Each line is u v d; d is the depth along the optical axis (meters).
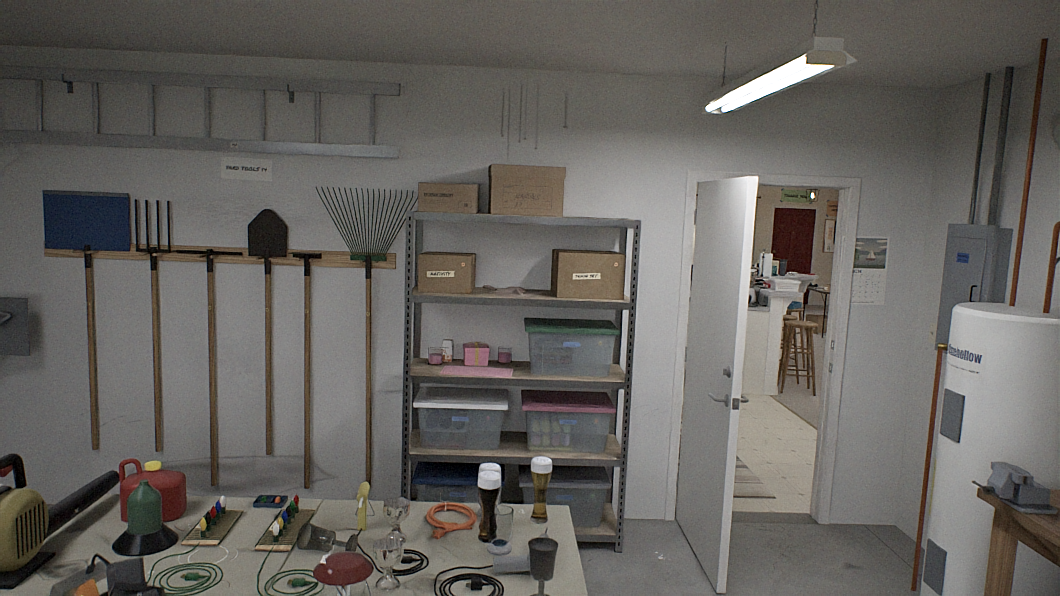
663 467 4.458
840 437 4.468
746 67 3.846
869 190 4.281
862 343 4.397
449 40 3.484
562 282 3.906
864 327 4.385
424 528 2.542
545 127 4.180
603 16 2.940
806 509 4.738
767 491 5.005
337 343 4.302
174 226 4.188
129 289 4.225
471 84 4.137
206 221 4.190
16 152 4.110
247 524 2.519
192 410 4.326
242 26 3.364
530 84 4.147
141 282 4.222
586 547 4.085
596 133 4.193
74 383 4.285
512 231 4.249
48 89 4.072
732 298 3.539
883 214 4.302
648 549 4.091
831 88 4.200
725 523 3.581
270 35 3.529
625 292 4.314
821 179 4.249
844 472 4.497
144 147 4.076
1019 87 3.576
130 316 4.245
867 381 4.428
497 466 2.523
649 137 4.204
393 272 4.259
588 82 4.155
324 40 3.594
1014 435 2.895
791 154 4.241
